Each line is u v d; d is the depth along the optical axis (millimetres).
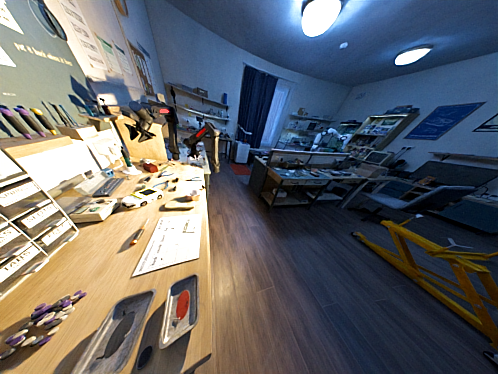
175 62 3195
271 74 3765
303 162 2491
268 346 1046
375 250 1986
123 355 352
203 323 397
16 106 611
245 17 2466
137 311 395
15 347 372
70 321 394
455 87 3446
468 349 1426
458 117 3370
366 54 3005
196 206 769
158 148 1233
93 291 433
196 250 541
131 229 591
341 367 1087
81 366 341
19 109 586
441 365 1284
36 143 583
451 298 1758
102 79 1073
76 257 499
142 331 380
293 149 4736
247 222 1945
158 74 2854
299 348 1081
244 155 4175
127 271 470
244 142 4264
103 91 1078
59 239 535
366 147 4106
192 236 591
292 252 1673
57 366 352
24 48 681
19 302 422
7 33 649
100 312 403
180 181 984
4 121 578
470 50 3103
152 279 456
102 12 1325
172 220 651
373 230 2466
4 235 408
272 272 1414
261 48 3165
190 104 3578
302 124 4864
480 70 3304
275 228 1960
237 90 3731
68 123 722
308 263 1606
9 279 450
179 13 2968
